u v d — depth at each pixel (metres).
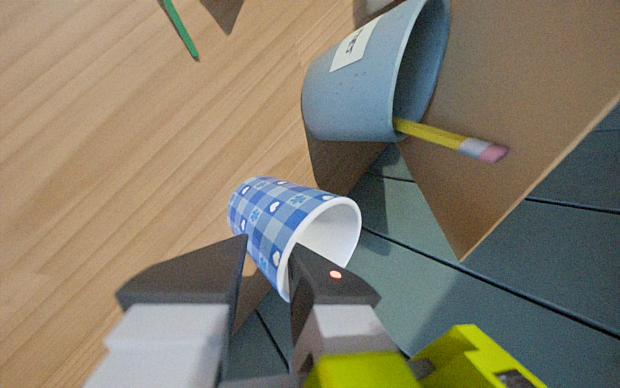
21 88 0.064
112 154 0.086
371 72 0.090
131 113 0.085
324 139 0.162
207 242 0.142
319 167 0.191
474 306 0.124
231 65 0.102
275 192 0.103
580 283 0.106
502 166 0.074
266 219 0.091
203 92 0.099
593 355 0.092
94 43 0.070
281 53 0.116
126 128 0.086
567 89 0.050
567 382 0.091
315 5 0.117
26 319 0.092
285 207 0.087
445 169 0.118
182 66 0.089
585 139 0.144
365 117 0.106
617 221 0.112
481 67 0.080
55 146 0.075
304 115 0.145
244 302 0.209
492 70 0.074
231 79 0.105
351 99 0.105
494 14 0.070
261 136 0.132
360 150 0.229
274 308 0.209
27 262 0.084
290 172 0.167
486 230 0.087
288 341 0.178
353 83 0.100
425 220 0.174
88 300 0.106
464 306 0.127
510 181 0.071
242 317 0.220
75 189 0.084
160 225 0.114
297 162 0.167
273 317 0.203
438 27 0.096
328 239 0.146
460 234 0.109
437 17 0.092
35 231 0.081
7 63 0.061
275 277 0.082
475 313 0.122
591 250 0.111
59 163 0.077
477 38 0.080
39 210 0.079
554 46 0.052
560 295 0.108
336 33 0.136
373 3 0.137
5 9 0.057
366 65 0.091
